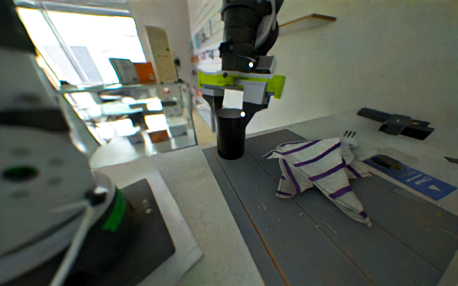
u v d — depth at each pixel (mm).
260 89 193
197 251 149
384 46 543
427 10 441
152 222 163
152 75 1424
